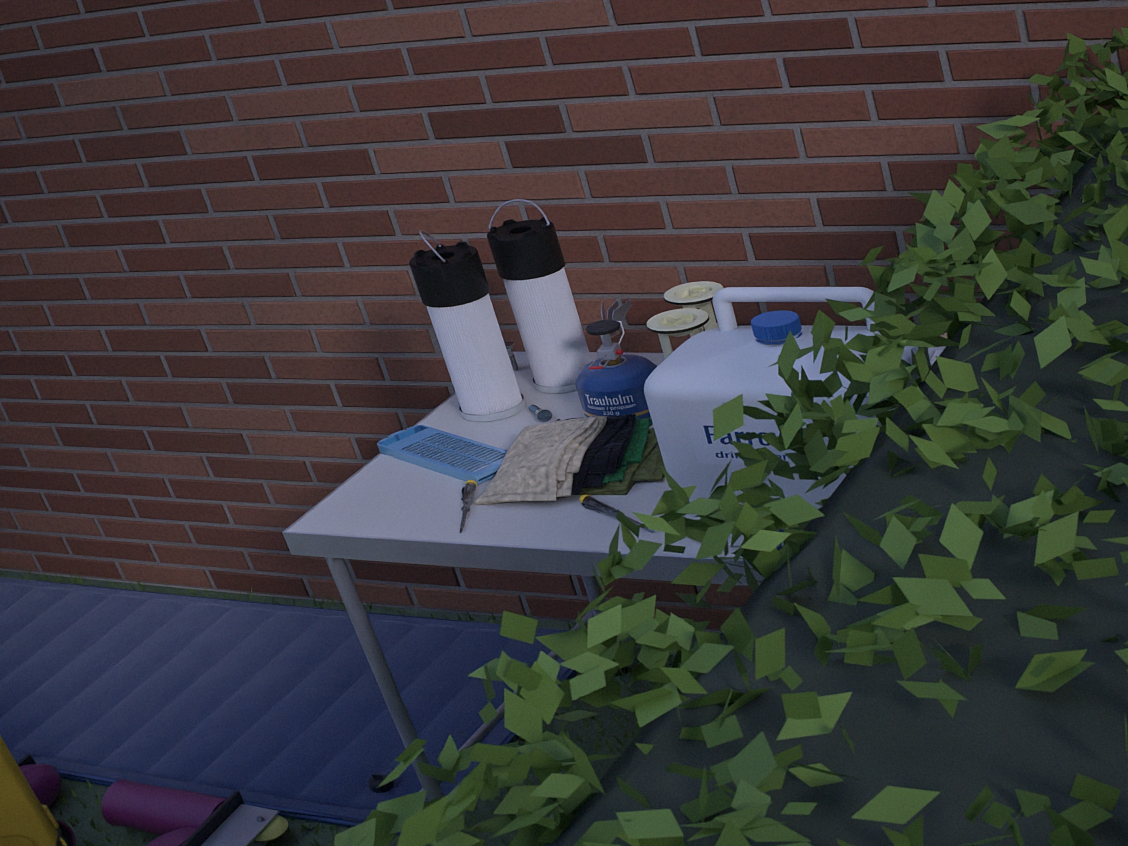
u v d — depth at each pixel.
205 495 3.551
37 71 3.109
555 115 2.757
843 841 0.974
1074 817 0.940
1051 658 1.047
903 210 2.619
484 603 3.415
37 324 3.469
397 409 3.229
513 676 1.106
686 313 2.494
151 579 3.770
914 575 1.224
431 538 2.349
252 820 2.830
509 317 3.011
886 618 1.122
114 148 3.140
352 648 3.346
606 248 2.865
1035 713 1.051
